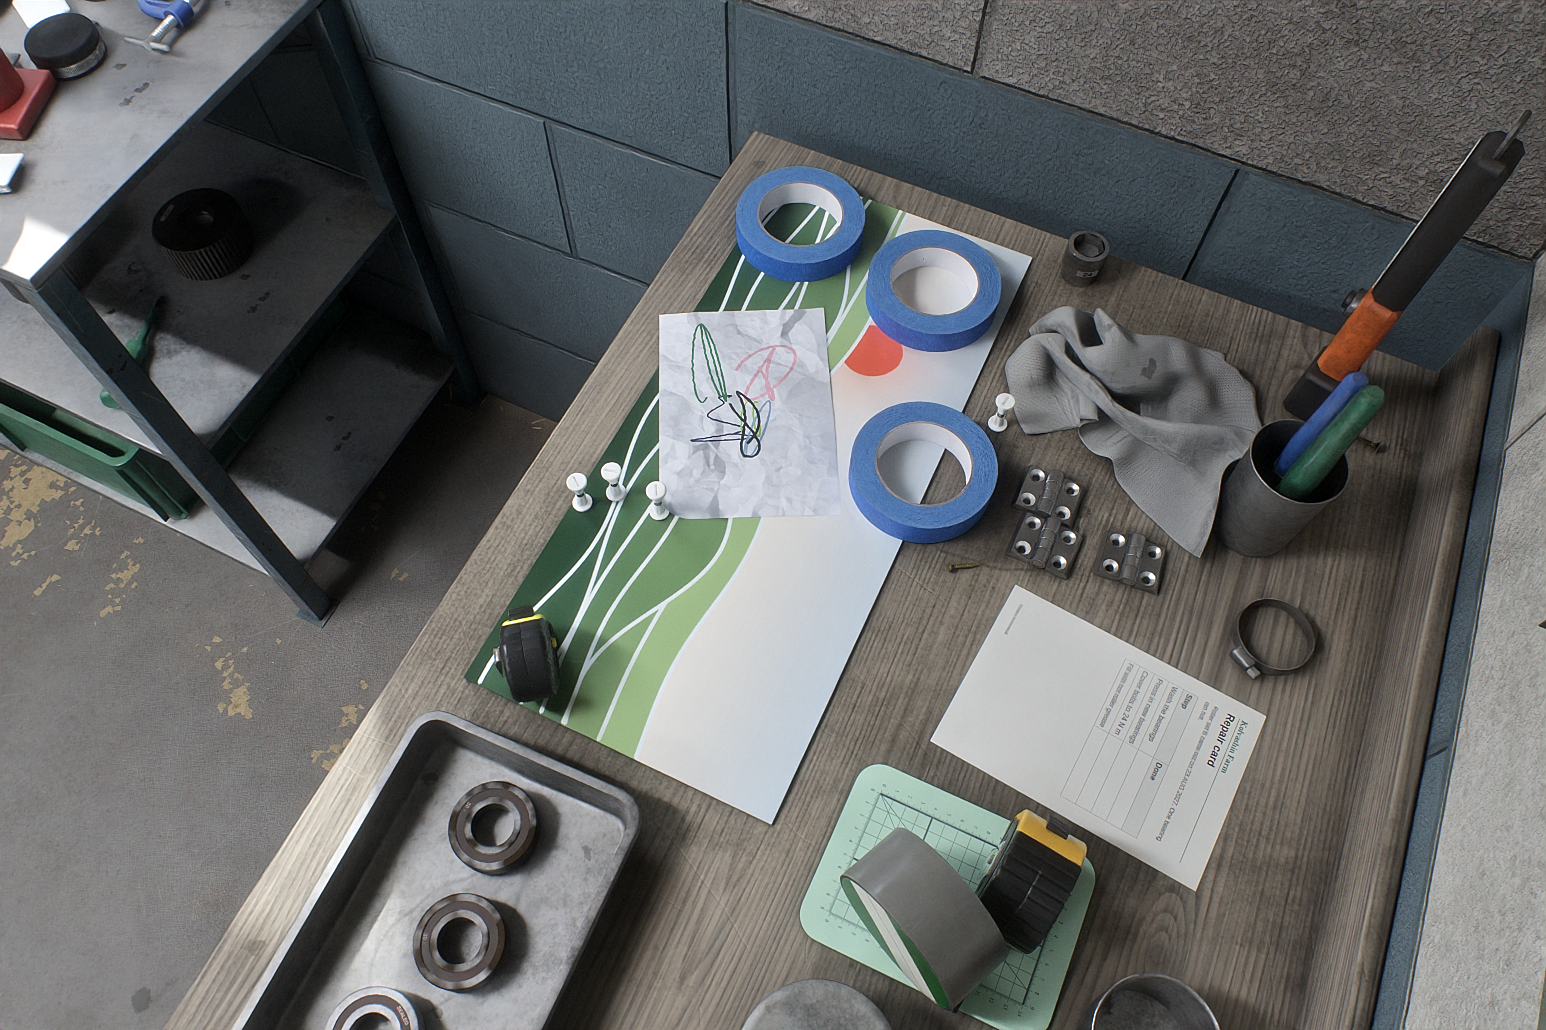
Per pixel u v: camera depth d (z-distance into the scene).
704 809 0.803
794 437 0.949
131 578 1.863
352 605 1.845
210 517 1.762
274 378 1.832
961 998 0.682
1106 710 0.842
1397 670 0.817
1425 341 1.040
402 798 0.796
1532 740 0.635
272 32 1.248
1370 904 0.710
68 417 1.843
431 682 0.846
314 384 1.885
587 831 0.794
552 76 1.271
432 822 0.795
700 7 1.096
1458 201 0.737
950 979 0.666
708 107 1.204
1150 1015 0.739
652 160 1.316
